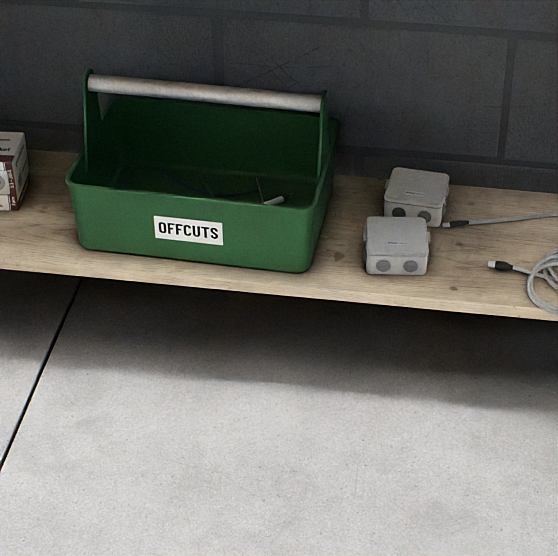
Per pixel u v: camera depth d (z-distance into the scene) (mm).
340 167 2280
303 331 2249
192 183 2214
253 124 2182
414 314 2283
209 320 2271
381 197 2194
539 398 2123
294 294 2026
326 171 2035
